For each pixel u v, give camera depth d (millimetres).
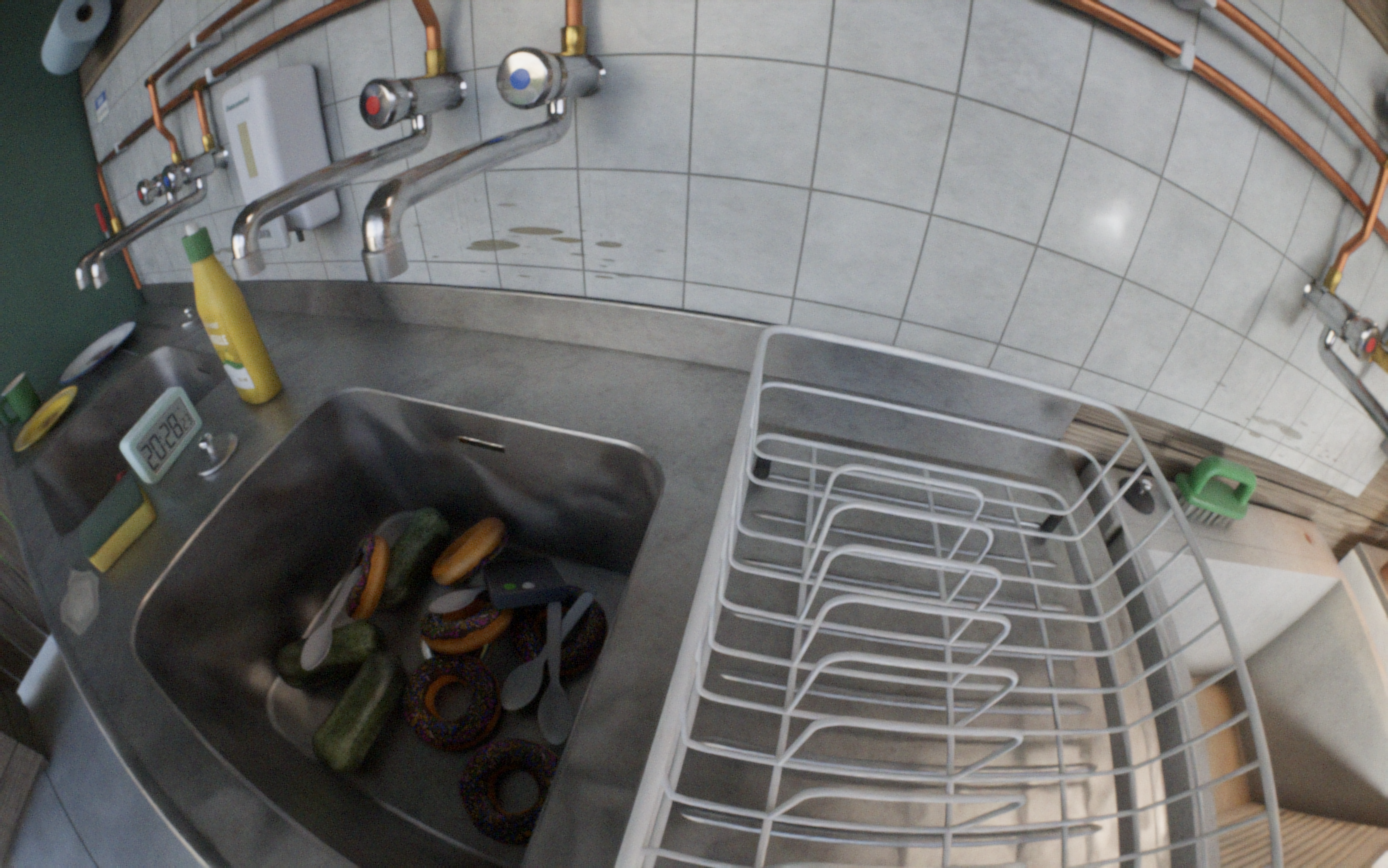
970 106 280
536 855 179
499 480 494
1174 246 273
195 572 295
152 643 231
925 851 180
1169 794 182
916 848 183
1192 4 122
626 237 439
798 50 291
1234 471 319
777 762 209
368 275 200
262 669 366
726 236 416
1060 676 251
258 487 373
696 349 500
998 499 350
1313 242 178
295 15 302
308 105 361
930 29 250
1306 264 195
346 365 502
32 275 396
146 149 443
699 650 195
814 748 235
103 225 532
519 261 483
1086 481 446
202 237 316
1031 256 341
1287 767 222
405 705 374
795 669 253
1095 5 169
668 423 437
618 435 422
